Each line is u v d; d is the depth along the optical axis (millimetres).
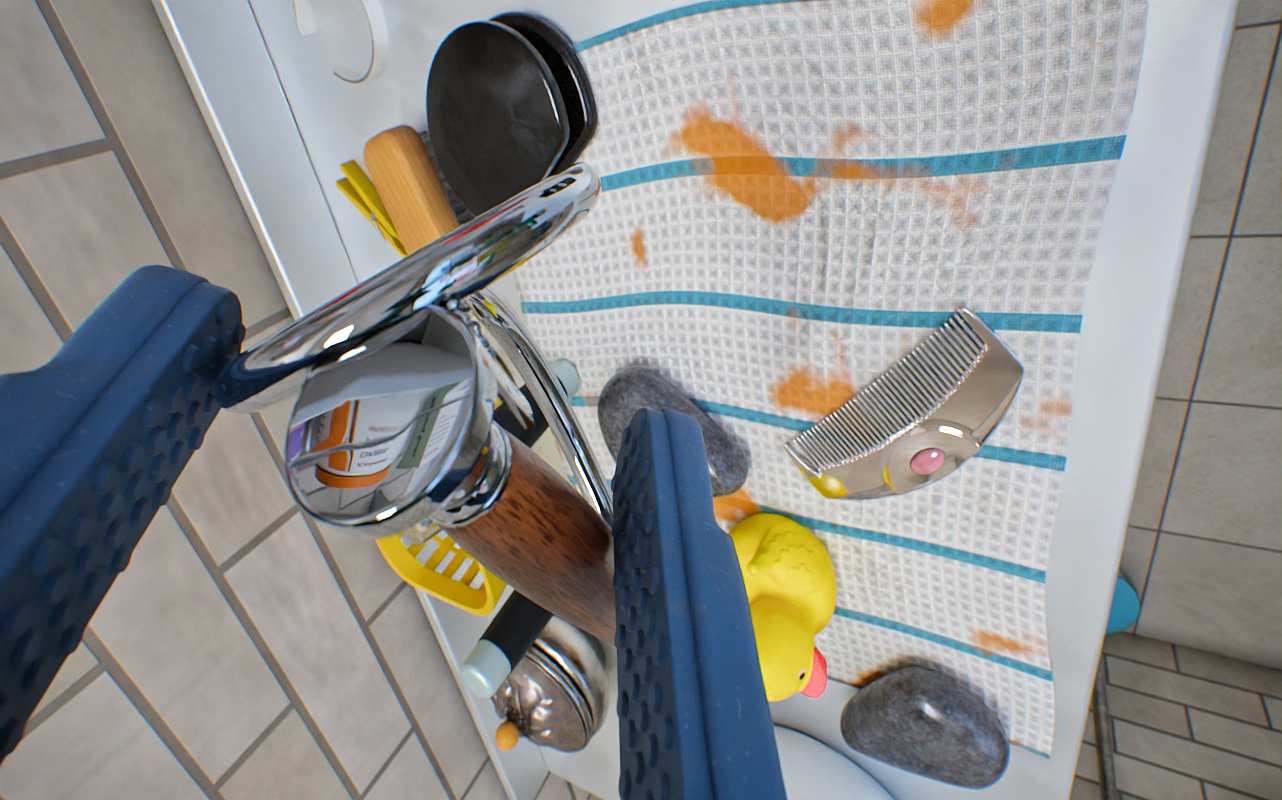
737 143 272
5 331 307
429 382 57
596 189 80
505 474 69
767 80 253
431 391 57
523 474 73
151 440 68
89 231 333
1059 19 201
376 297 60
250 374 63
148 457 69
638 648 77
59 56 318
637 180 305
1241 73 801
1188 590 1135
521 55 266
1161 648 1192
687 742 63
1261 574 1063
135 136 348
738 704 67
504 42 267
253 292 409
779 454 340
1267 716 1063
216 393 69
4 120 302
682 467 90
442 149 310
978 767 330
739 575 80
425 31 328
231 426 403
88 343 66
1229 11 184
